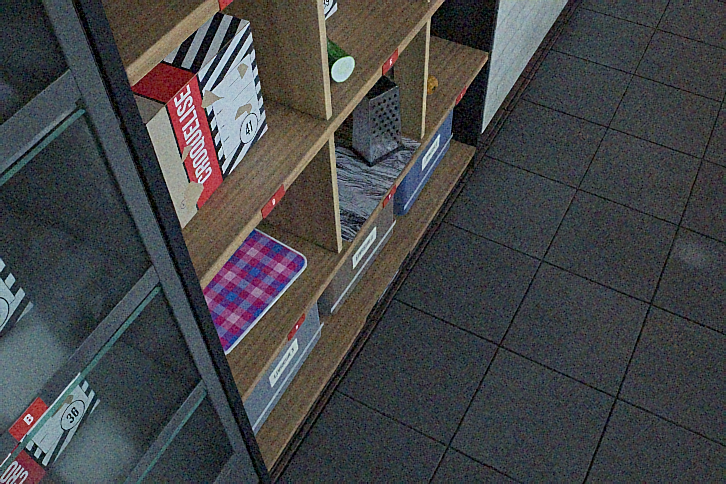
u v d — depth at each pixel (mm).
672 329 1964
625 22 2845
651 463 1732
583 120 2495
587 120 2497
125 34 789
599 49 2741
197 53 1036
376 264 2011
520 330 1979
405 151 1759
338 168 1730
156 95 981
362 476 1739
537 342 1954
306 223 1547
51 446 1119
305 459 1770
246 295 1507
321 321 1900
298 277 1536
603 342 1946
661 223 2198
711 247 2134
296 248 1585
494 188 2309
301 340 1744
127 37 785
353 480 1734
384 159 1741
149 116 954
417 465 1752
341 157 1753
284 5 1114
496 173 2350
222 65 1060
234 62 1086
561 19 2870
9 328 919
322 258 1565
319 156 1350
